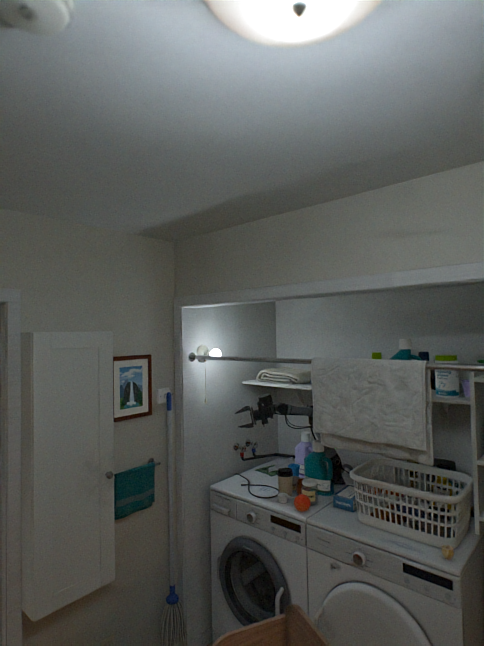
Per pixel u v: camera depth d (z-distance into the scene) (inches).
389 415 60.95
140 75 33.35
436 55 31.62
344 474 99.11
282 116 40.12
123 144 45.35
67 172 52.79
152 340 88.37
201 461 97.75
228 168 52.52
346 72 33.48
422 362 58.16
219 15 23.70
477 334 85.87
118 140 44.40
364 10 23.14
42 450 65.08
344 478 96.42
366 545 69.38
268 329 118.99
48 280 72.22
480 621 67.50
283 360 74.66
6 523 65.89
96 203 65.38
